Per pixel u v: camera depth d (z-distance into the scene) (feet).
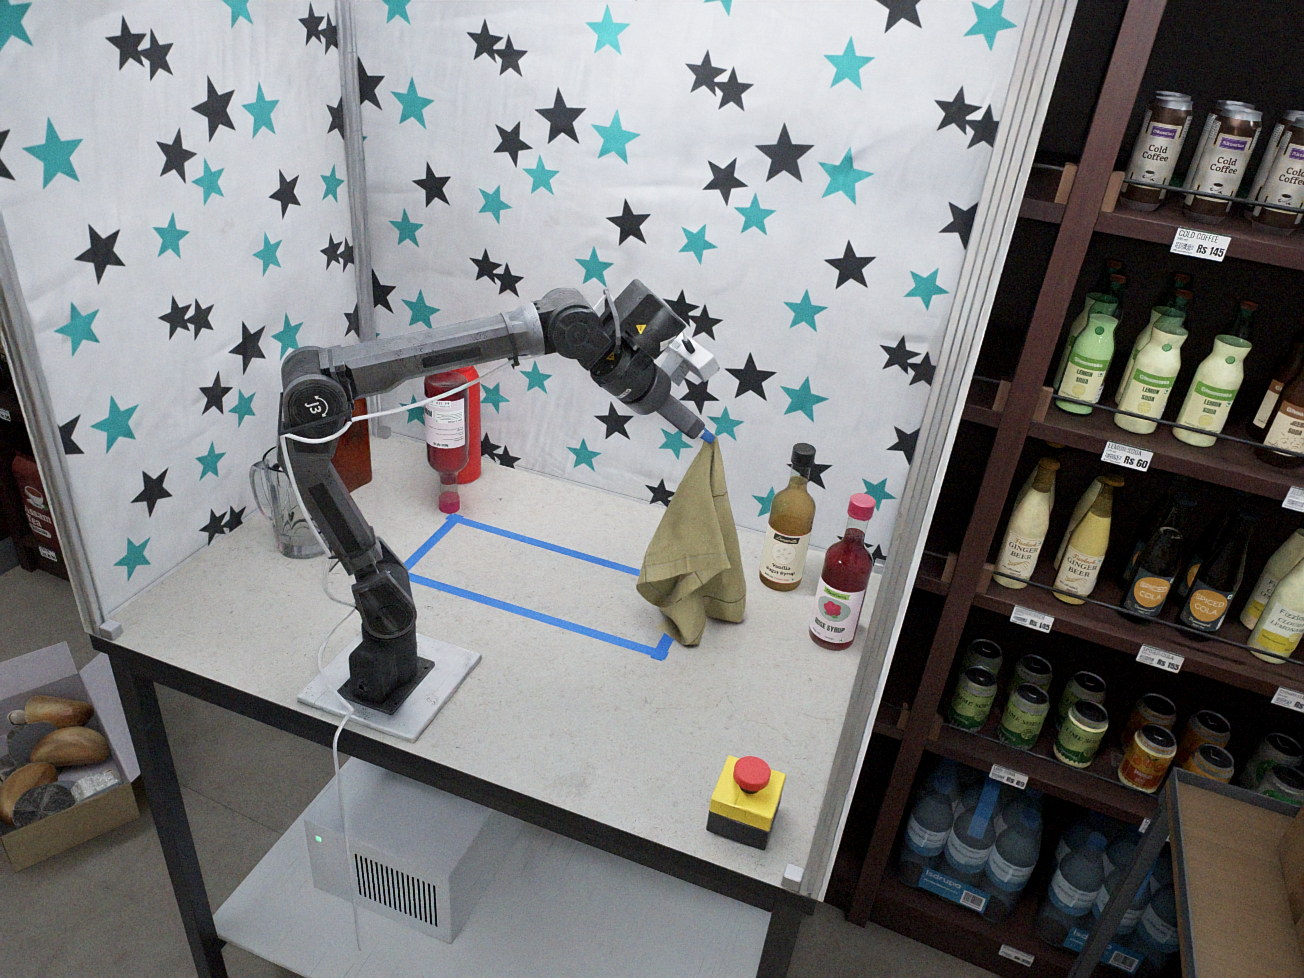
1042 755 5.526
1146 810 5.235
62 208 3.427
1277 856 4.334
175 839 4.709
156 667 3.975
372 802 5.384
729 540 4.221
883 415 4.571
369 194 4.984
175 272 3.995
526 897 5.627
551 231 4.723
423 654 4.063
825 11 3.849
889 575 2.549
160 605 4.228
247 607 4.268
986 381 4.504
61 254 3.469
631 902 5.660
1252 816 4.528
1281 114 4.580
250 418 4.669
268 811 6.867
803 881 3.220
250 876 5.581
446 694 3.874
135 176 3.687
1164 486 5.595
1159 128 3.872
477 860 5.386
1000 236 2.060
